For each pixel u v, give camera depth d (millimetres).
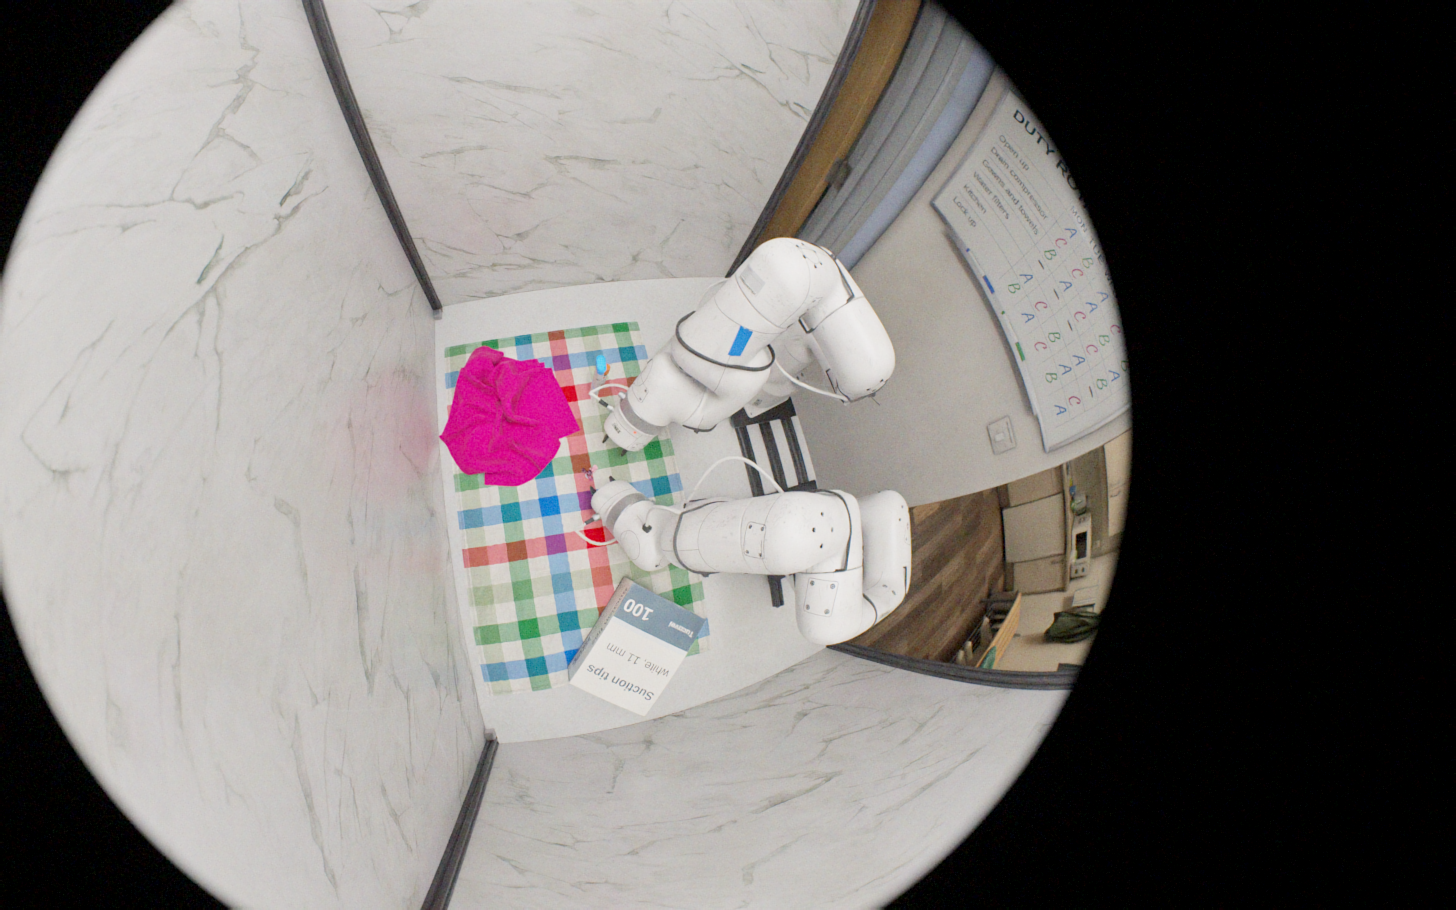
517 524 619
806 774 214
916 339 665
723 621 561
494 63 273
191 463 122
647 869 151
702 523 338
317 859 60
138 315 80
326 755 143
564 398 689
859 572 247
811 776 206
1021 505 994
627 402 477
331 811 108
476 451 648
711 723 433
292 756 113
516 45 251
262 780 78
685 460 655
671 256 712
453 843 202
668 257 715
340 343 322
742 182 500
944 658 1003
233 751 73
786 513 249
